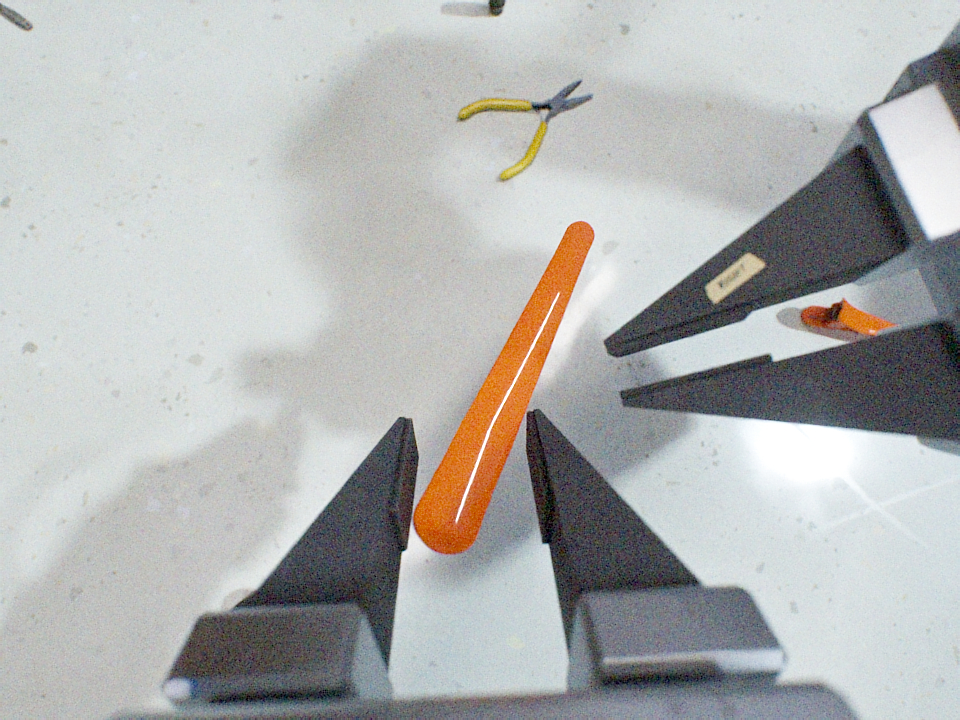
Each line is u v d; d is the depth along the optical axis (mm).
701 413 91
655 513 304
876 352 76
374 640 74
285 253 341
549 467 98
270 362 325
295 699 61
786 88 365
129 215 347
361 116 362
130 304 334
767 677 60
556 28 377
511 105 356
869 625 290
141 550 301
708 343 326
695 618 63
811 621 291
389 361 324
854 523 302
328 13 381
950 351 71
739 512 303
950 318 70
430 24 379
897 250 75
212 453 313
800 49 372
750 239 87
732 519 303
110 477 310
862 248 78
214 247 342
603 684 60
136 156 357
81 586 297
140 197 350
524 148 356
